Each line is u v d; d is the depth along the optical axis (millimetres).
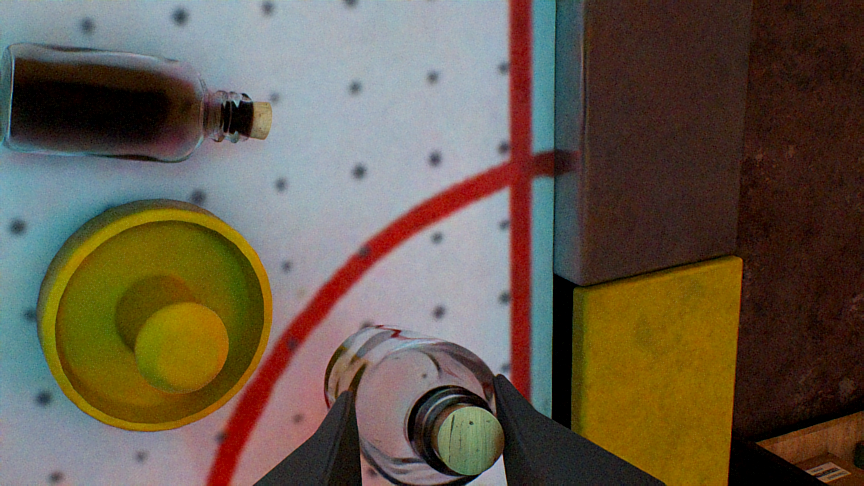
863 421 1713
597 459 202
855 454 1724
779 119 1579
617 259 500
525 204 499
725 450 556
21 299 420
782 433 1737
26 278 419
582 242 491
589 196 484
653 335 516
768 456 1604
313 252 463
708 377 537
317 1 433
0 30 390
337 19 439
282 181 449
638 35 471
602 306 499
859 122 1642
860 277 1735
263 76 433
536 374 528
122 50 409
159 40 413
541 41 478
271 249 455
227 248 436
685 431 541
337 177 458
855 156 1658
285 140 444
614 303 501
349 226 467
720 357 537
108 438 450
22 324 423
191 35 418
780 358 1715
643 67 476
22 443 436
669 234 508
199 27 418
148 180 427
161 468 463
